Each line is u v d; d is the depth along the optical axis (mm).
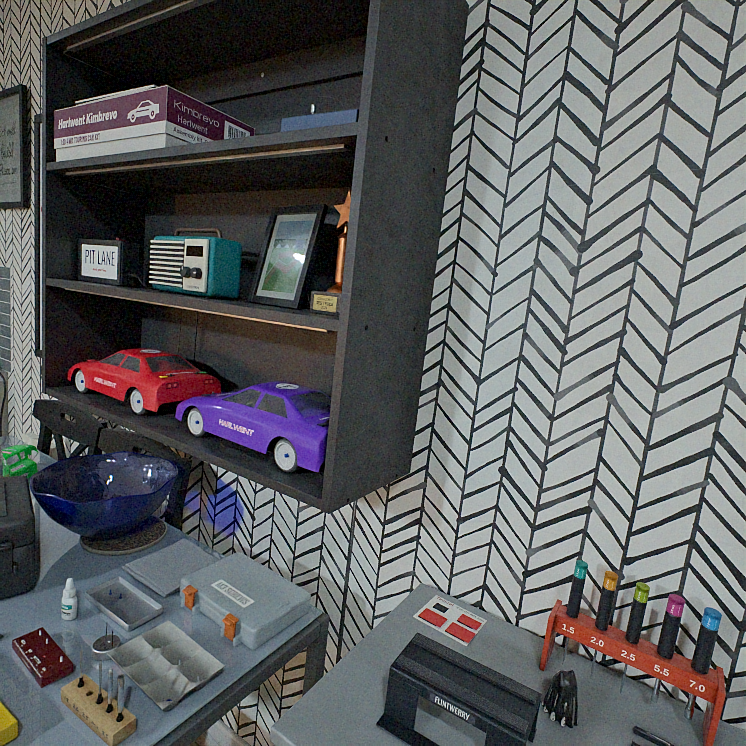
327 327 722
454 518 922
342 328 705
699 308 686
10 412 2034
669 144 691
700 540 705
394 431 879
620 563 767
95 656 774
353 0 828
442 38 779
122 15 959
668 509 725
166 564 1038
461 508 913
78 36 1066
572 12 748
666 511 726
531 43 785
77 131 1092
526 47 789
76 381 1240
